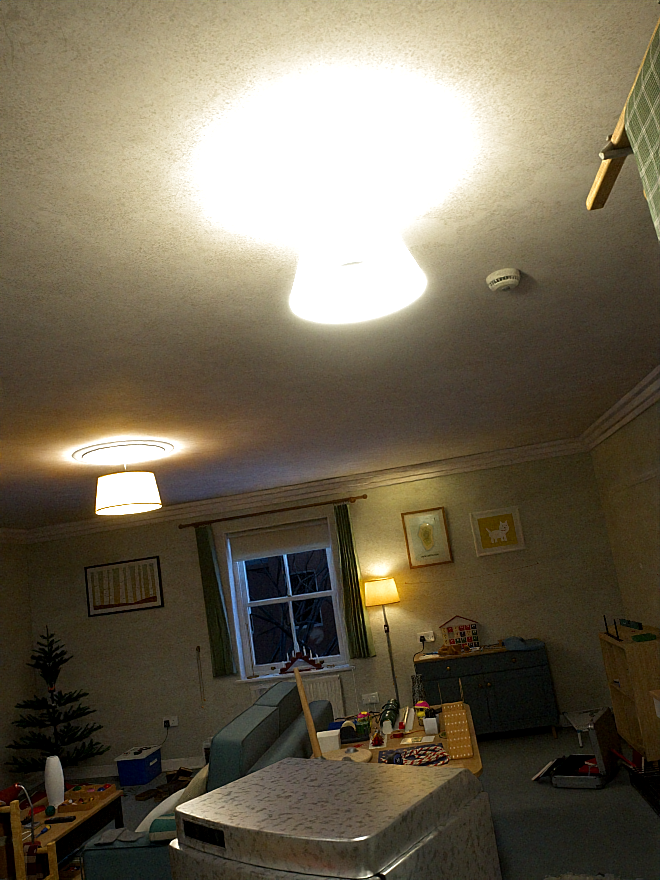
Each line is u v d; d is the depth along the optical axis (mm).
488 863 1860
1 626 6151
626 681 4581
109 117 1224
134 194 1476
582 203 1806
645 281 2448
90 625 6515
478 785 1941
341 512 6171
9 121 1189
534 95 1335
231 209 1597
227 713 6151
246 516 6333
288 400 3367
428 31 1131
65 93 1146
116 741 6275
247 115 1279
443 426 4608
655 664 4238
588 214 1874
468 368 3269
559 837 3496
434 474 6195
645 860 3071
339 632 6279
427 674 5536
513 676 5422
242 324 2311
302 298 1504
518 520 5997
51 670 5839
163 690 6286
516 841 3538
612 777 4250
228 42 1093
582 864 3148
